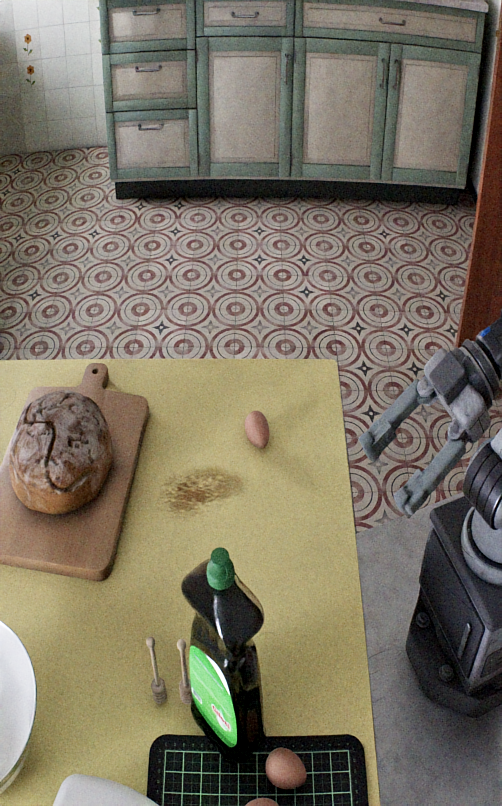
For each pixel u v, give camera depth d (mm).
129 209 3368
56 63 3546
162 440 1275
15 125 3717
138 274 3013
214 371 1396
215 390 1362
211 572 769
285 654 1010
